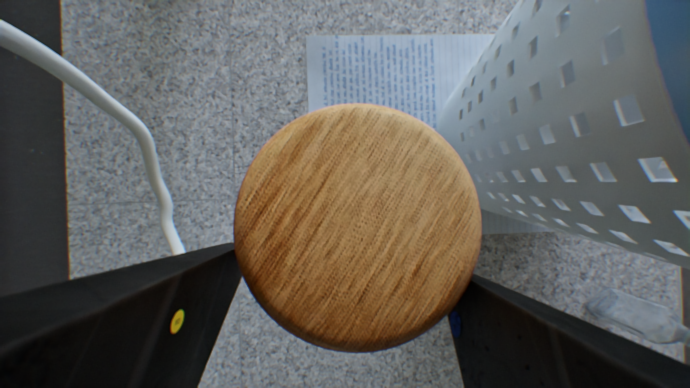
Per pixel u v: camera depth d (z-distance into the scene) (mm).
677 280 372
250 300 345
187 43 343
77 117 336
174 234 287
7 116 427
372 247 81
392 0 355
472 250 84
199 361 74
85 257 336
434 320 83
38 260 429
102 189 337
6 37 136
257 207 82
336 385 350
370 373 352
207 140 344
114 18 339
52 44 431
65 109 336
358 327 81
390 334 81
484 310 78
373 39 353
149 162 256
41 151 429
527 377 59
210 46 344
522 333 62
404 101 355
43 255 429
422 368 355
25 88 429
